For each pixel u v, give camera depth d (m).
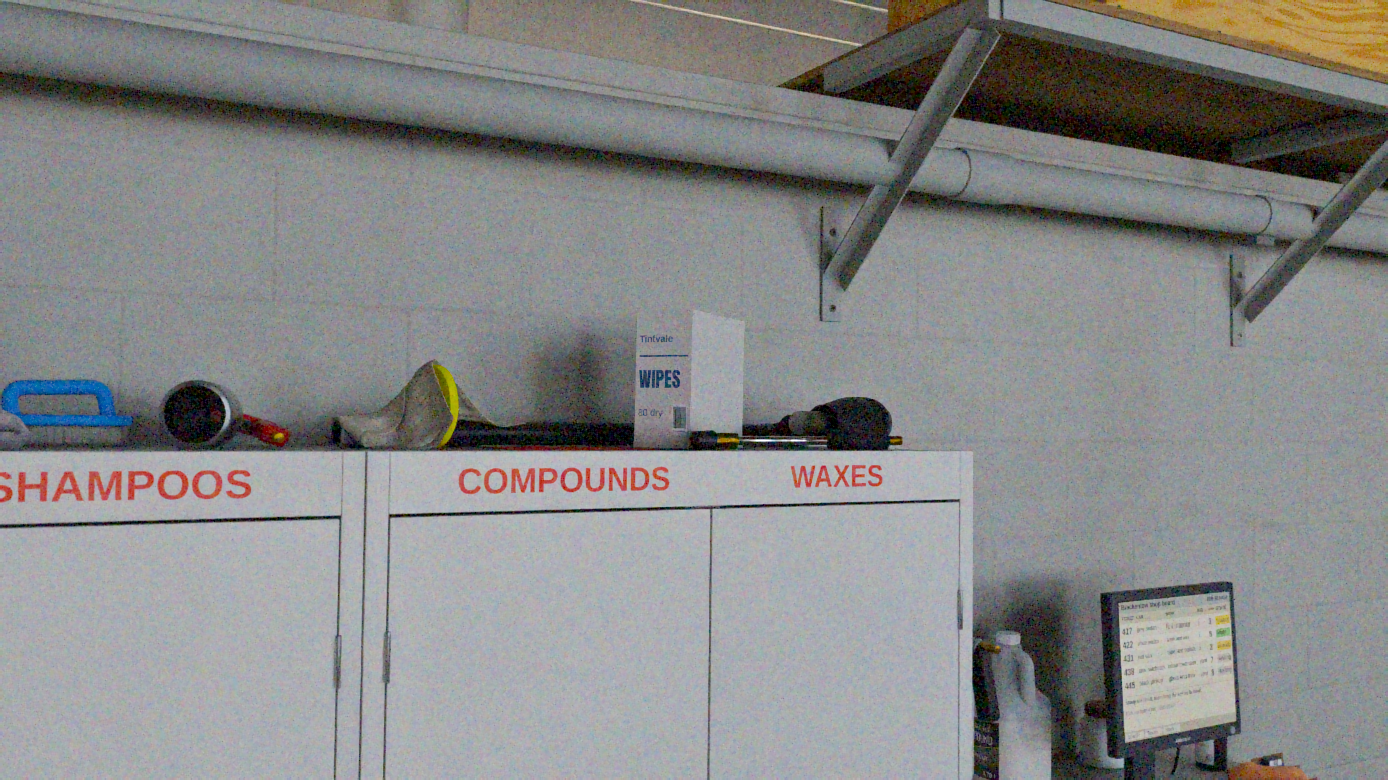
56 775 1.188
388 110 1.633
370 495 1.344
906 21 2.492
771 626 1.594
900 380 2.284
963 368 2.360
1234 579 2.731
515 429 1.721
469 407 1.634
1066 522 2.484
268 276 1.733
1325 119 2.543
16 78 1.586
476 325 1.882
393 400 1.627
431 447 1.556
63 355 1.604
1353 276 2.974
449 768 1.379
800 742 1.612
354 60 1.606
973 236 2.380
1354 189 2.524
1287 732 2.807
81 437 1.442
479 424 1.691
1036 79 2.276
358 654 1.333
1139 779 2.217
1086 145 2.536
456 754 1.384
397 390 1.819
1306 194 2.890
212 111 1.702
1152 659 2.128
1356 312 2.976
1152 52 1.970
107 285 1.632
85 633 1.204
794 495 1.617
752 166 1.929
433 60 1.860
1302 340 2.871
